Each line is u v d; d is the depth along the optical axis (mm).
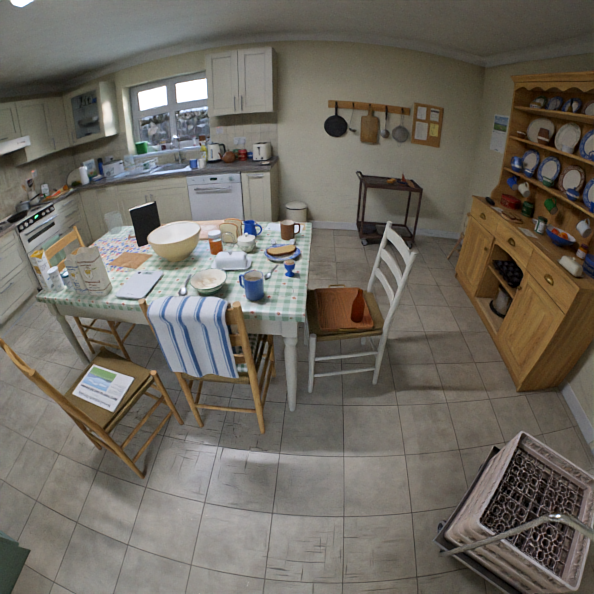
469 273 2402
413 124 2766
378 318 1542
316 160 3152
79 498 994
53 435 1256
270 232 1698
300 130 2952
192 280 1188
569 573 446
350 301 1656
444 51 2180
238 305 911
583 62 997
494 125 2331
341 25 1960
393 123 2804
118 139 2988
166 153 3143
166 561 844
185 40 2141
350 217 3541
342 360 1901
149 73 2506
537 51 1354
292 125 2922
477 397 1587
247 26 1970
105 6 990
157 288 1232
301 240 1608
